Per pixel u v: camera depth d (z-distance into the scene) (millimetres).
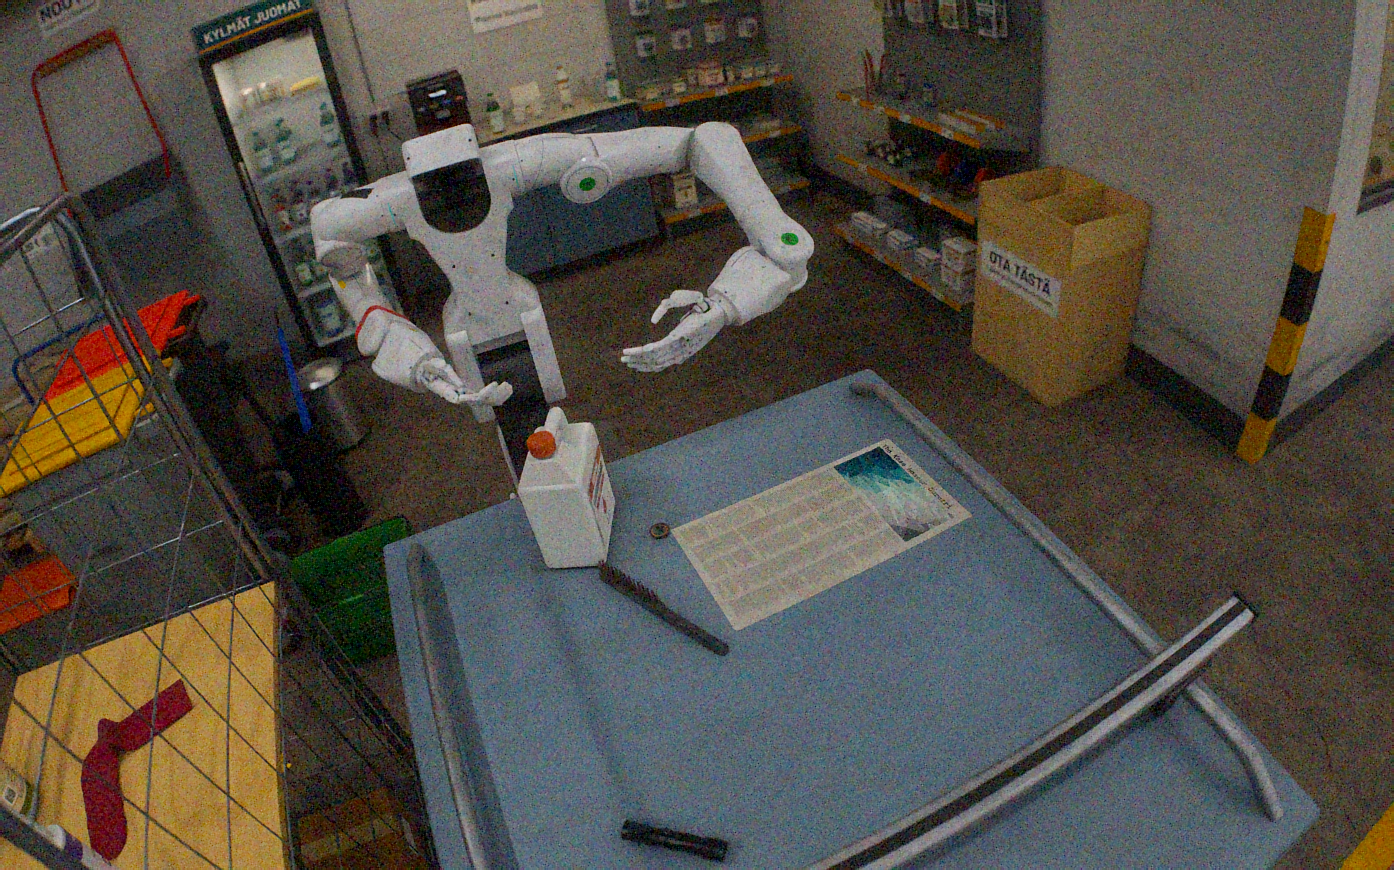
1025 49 2575
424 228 1253
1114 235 2361
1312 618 1764
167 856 796
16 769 904
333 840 1401
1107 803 776
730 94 4391
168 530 1874
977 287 2907
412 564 1216
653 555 1240
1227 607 847
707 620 1120
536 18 3756
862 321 3400
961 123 2795
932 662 997
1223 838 690
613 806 899
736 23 4138
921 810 741
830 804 859
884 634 1049
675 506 1324
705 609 1137
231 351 4087
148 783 576
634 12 3798
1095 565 2124
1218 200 2068
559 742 985
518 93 3922
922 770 872
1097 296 2496
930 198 3109
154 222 3376
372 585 2369
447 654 1129
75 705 1019
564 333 3701
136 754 937
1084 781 807
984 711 920
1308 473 2208
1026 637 997
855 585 1128
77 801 862
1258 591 1896
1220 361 2307
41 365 3017
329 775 1064
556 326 3771
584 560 1221
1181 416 2574
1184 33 1896
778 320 3504
